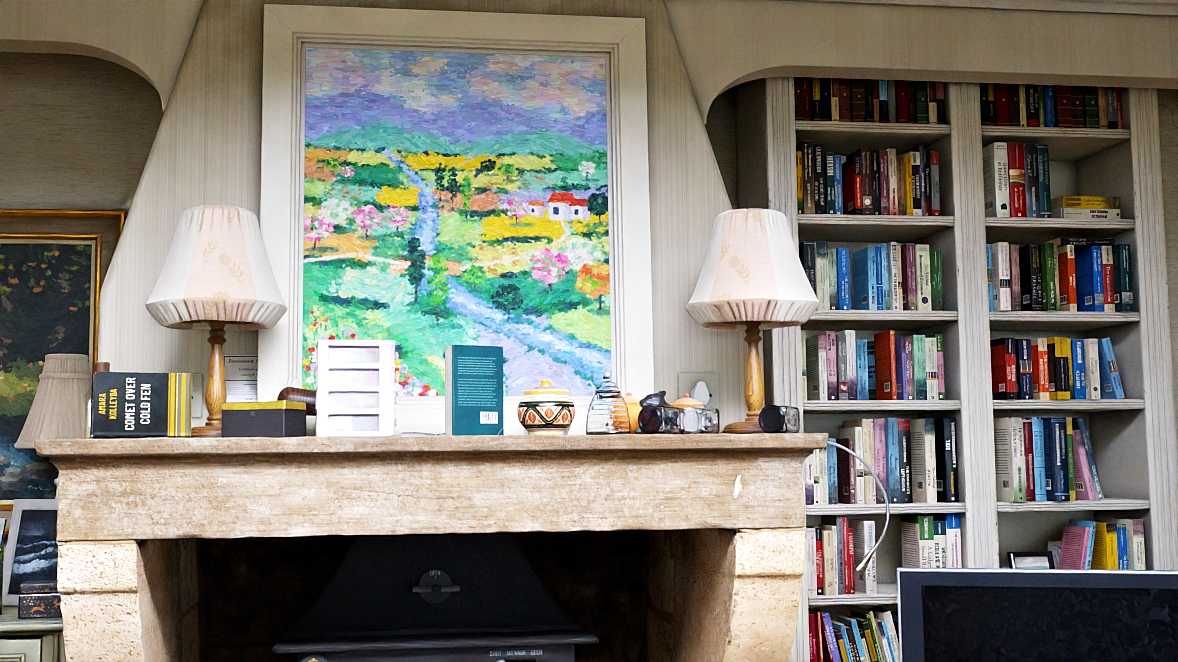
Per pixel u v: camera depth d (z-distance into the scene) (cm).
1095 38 384.6
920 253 392.4
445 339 341.1
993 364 397.8
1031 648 314.1
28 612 317.1
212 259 306.3
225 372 336.6
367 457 292.6
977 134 396.9
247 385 336.5
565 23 355.3
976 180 395.7
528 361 343.3
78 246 387.6
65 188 390.6
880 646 380.3
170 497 287.7
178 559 344.5
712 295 316.9
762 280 314.8
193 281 303.3
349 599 347.4
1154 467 394.4
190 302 301.5
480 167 348.7
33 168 389.9
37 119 391.4
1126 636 309.0
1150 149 404.9
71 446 281.4
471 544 356.2
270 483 291.0
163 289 306.7
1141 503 393.6
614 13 361.5
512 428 338.2
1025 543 420.8
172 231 338.9
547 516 298.9
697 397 350.8
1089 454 394.6
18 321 383.2
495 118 351.1
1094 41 384.5
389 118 347.1
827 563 379.2
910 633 321.2
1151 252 401.6
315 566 388.8
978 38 379.4
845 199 399.8
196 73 343.8
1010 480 388.6
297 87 343.6
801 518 307.2
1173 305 437.5
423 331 340.5
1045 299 395.2
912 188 395.6
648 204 351.6
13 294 383.7
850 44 373.6
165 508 287.3
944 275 400.9
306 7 345.9
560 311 346.4
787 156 388.1
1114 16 386.2
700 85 366.1
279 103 341.3
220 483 289.5
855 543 390.3
